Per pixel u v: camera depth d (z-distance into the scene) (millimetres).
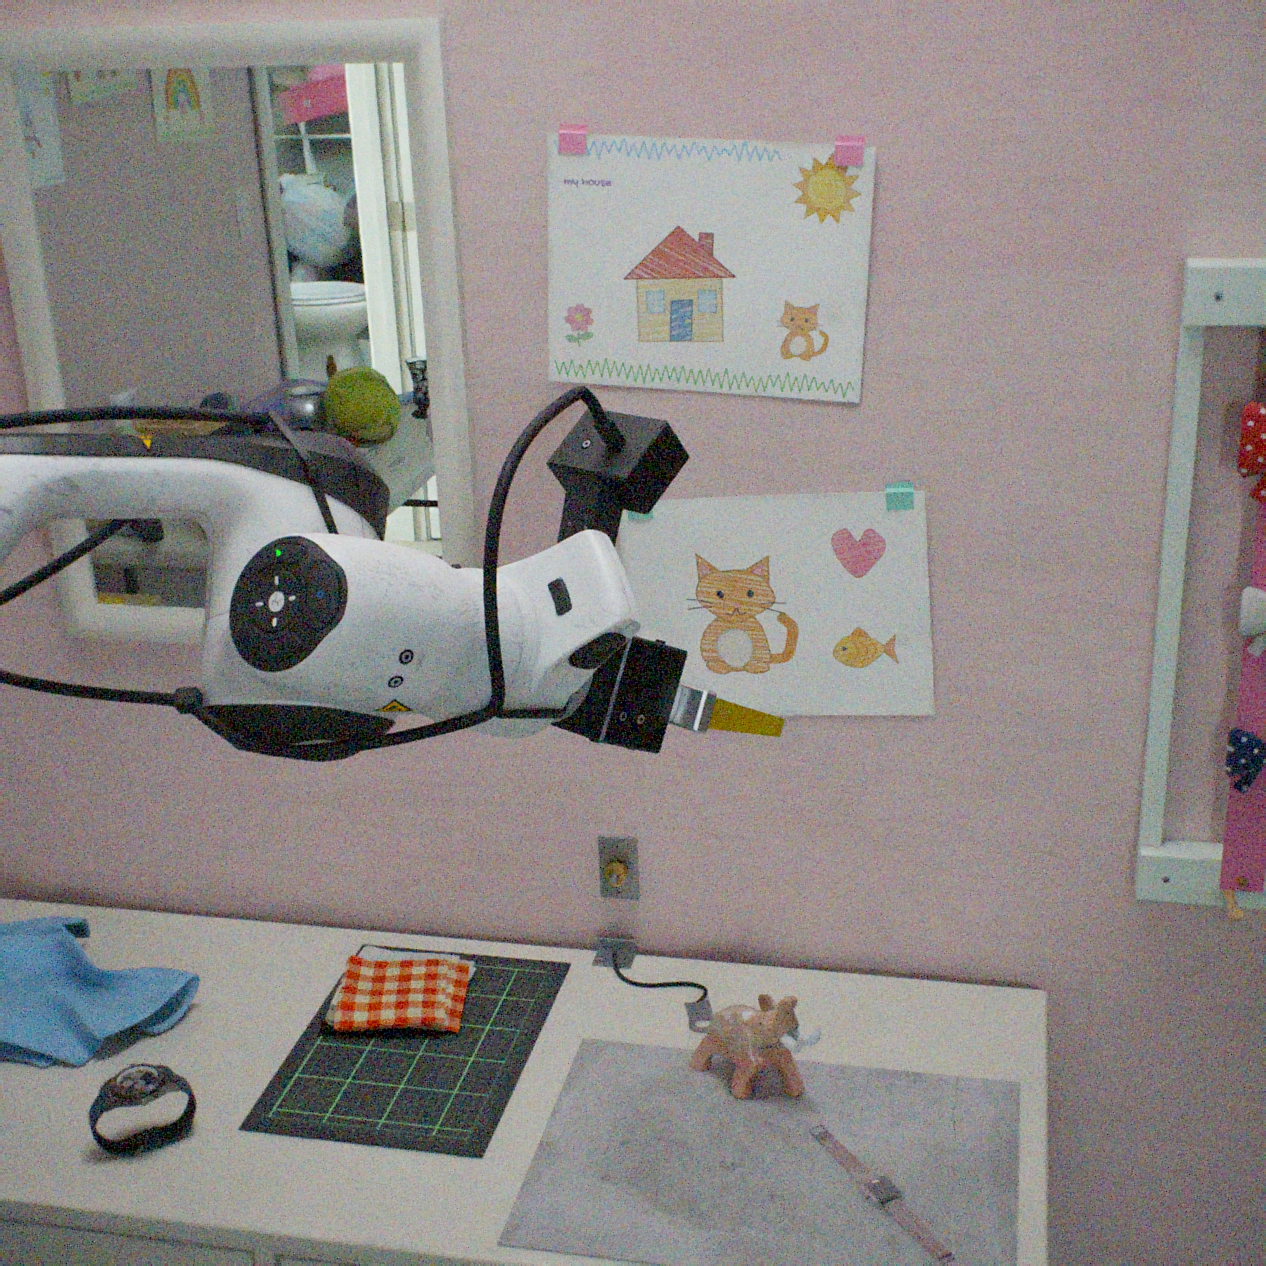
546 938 1779
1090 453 1478
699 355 1518
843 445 1522
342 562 847
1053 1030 1692
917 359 1480
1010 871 1639
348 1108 1513
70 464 889
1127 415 1460
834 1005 1640
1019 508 1509
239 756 1777
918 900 1671
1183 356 1415
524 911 1772
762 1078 1534
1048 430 1479
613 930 1758
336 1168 1443
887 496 1523
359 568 850
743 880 1704
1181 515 1463
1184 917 1618
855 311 1473
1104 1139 1725
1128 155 1385
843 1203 1379
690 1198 1390
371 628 847
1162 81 1360
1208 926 1616
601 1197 1395
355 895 1810
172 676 1759
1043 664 1556
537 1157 1444
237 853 1822
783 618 1592
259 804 1794
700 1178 1413
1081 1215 1763
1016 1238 1335
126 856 1855
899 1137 1453
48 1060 1593
